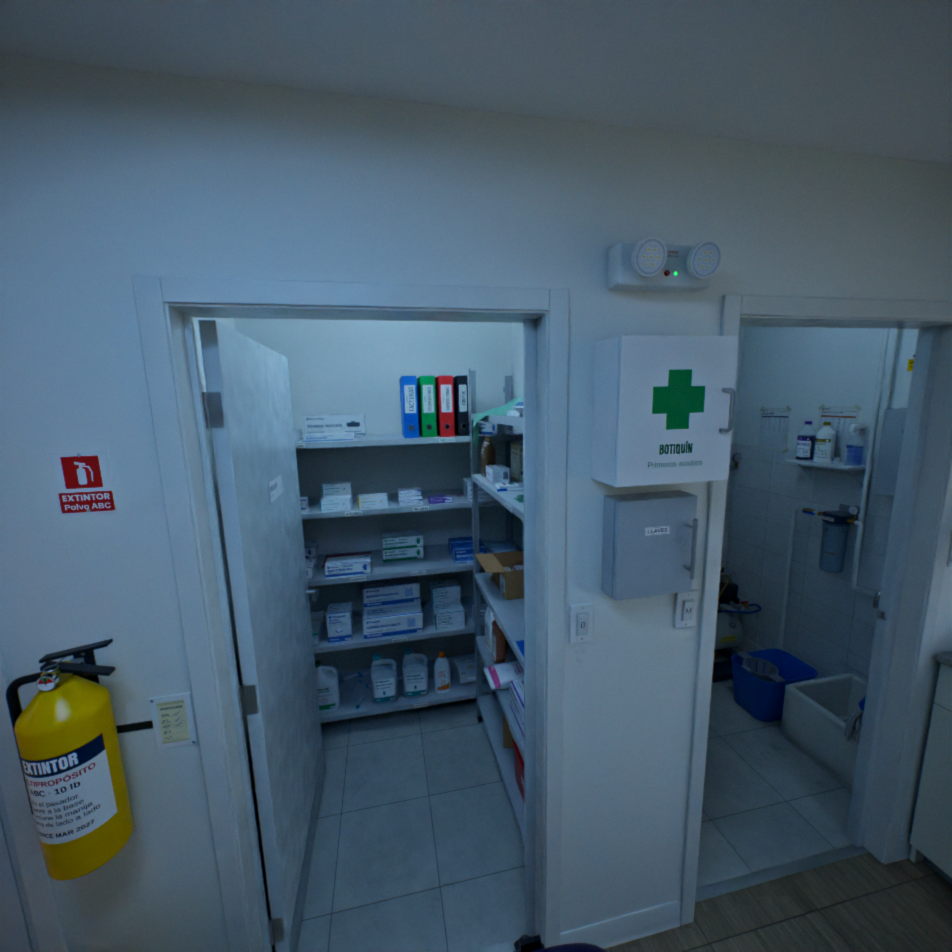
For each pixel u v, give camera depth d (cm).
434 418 226.7
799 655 273.5
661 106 98.1
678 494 118.9
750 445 301.1
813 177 117.5
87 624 98.1
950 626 157.1
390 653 284.5
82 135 84.1
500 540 263.7
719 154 111.1
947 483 144.1
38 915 105.0
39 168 83.6
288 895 139.4
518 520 274.5
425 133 96.4
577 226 106.5
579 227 106.7
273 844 129.6
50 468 91.8
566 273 107.8
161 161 87.3
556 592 120.2
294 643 167.9
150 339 90.8
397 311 101.7
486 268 103.7
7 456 89.9
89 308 88.7
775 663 269.5
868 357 225.5
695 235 113.2
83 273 87.6
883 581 162.5
